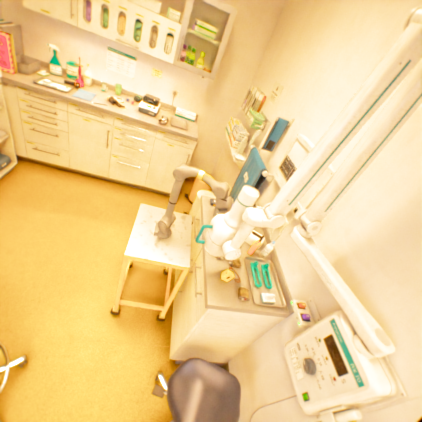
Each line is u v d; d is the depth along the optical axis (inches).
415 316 24.90
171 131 89.02
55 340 56.19
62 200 89.26
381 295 28.83
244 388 52.24
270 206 30.84
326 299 36.68
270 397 43.53
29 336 55.02
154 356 60.98
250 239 53.33
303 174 26.36
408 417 22.80
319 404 29.51
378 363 25.90
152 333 65.05
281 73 72.43
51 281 65.96
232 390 43.06
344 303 28.48
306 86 56.77
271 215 30.41
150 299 72.26
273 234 55.99
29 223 77.10
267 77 83.07
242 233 32.11
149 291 74.12
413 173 28.50
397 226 28.90
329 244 38.73
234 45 90.63
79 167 98.73
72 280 68.22
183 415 38.15
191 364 43.84
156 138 92.03
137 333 63.71
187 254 52.95
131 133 89.86
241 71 96.84
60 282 66.62
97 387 52.45
